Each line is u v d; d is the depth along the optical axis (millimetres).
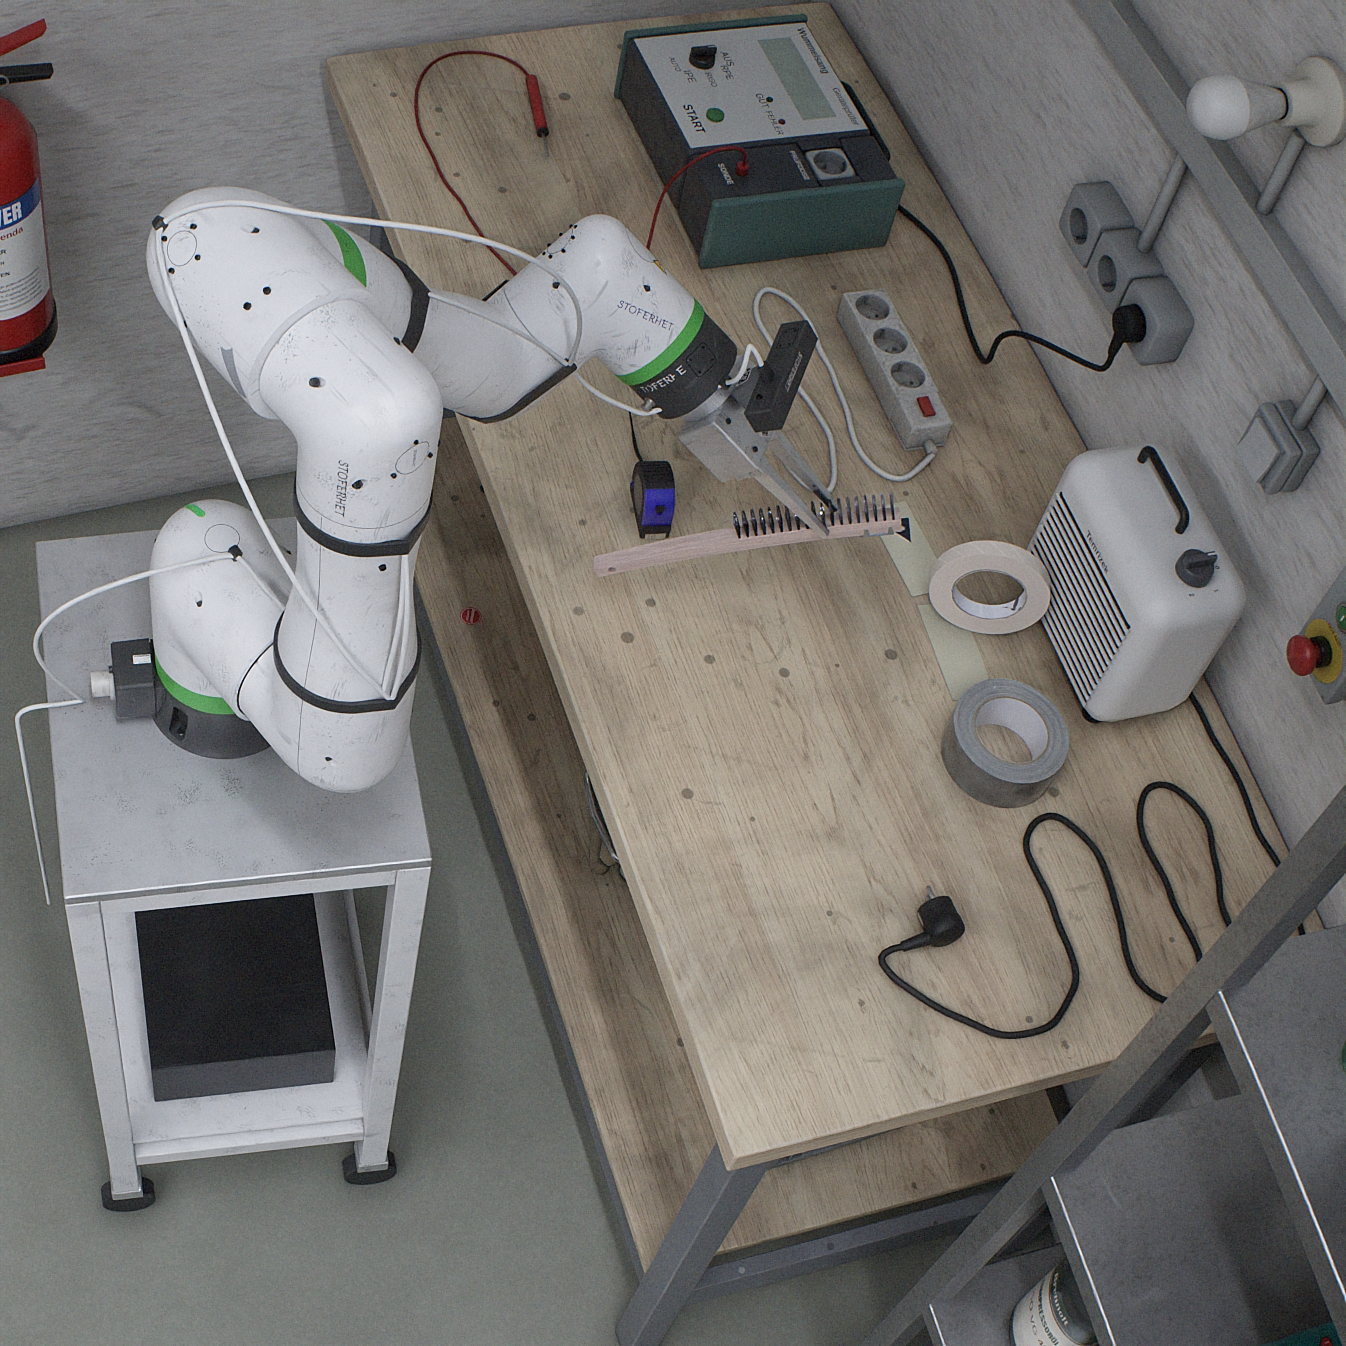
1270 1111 1521
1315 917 2072
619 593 2210
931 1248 2861
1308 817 2060
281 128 2718
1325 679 1898
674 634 2190
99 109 2610
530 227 2436
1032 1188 1962
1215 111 1693
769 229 2374
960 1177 2642
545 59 2570
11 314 2674
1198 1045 2038
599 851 2816
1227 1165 1931
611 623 2193
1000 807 2112
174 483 3342
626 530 2245
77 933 2106
